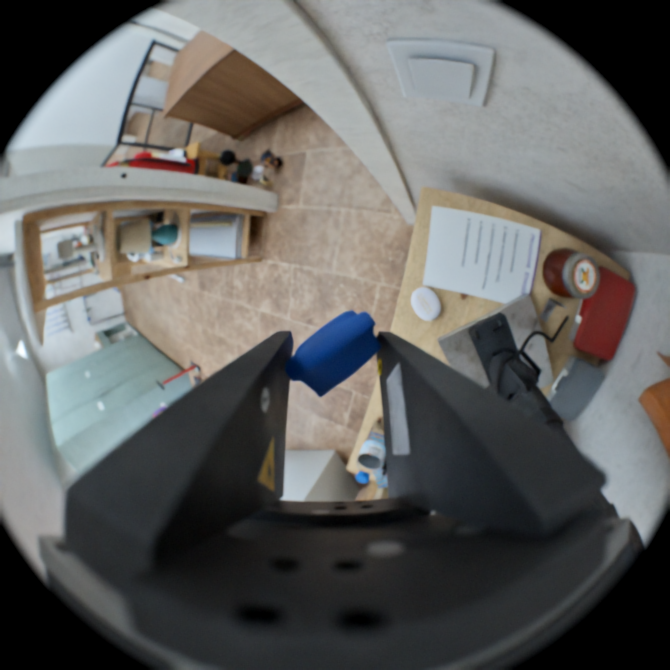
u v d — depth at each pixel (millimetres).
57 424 1158
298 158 1151
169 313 2515
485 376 361
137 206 628
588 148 65
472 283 336
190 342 2455
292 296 1545
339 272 1334
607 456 150
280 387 78
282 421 79
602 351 207
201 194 820
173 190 683
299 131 1067
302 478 1695
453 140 194
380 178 421
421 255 361
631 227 101
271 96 808
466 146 196
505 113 99
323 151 1074
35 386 1450
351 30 55
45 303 374
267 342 82
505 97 78
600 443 180
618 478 105
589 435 217
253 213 1299
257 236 1497
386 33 54
